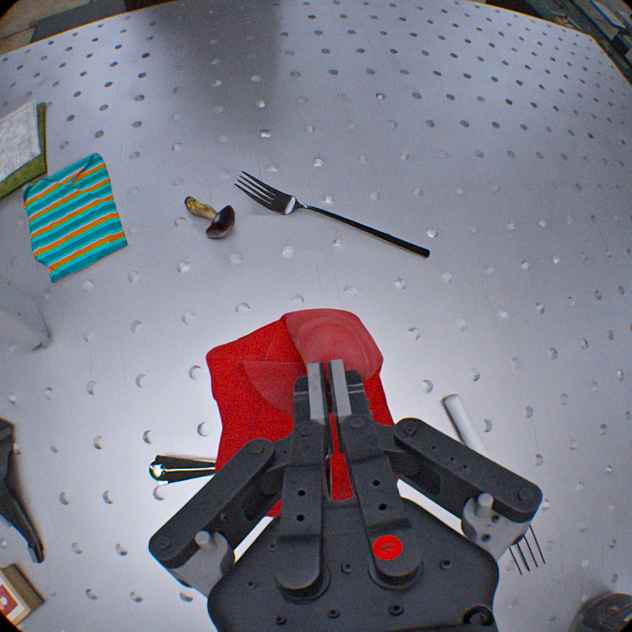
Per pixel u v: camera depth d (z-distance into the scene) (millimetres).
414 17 565
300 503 116
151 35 497
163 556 106
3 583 243
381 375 377
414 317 397
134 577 295
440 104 493
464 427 353
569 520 347
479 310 407
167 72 470
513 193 460
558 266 436
